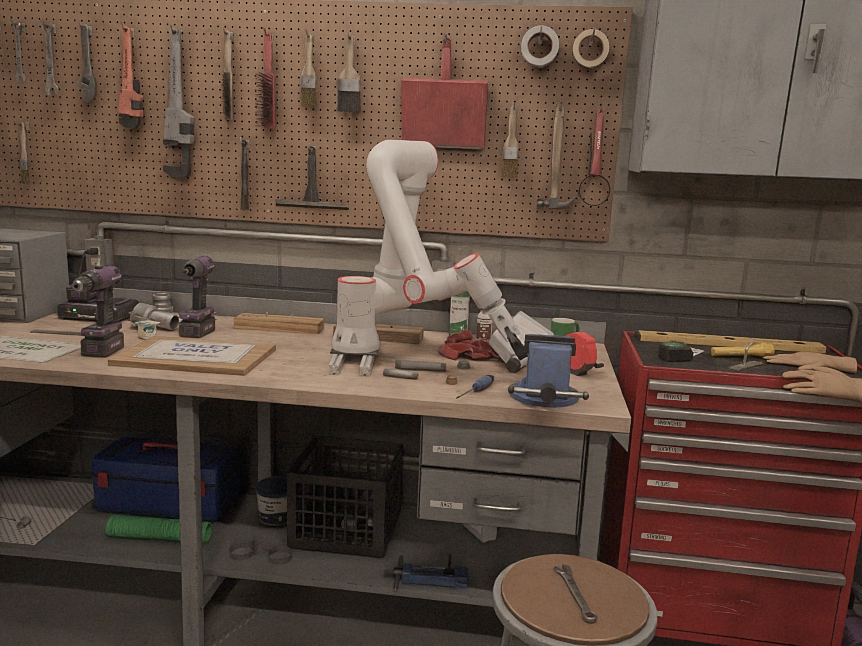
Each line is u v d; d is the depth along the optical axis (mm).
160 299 2739
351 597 2644
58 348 2301
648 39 2272
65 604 2552
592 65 2397
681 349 2298
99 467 2696
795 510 2265
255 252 2752
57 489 2903
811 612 2331
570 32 2429
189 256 2788
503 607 1621
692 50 2139
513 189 2562
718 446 2224
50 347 2307
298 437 2898
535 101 2489
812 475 2223
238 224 2736
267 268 2760
